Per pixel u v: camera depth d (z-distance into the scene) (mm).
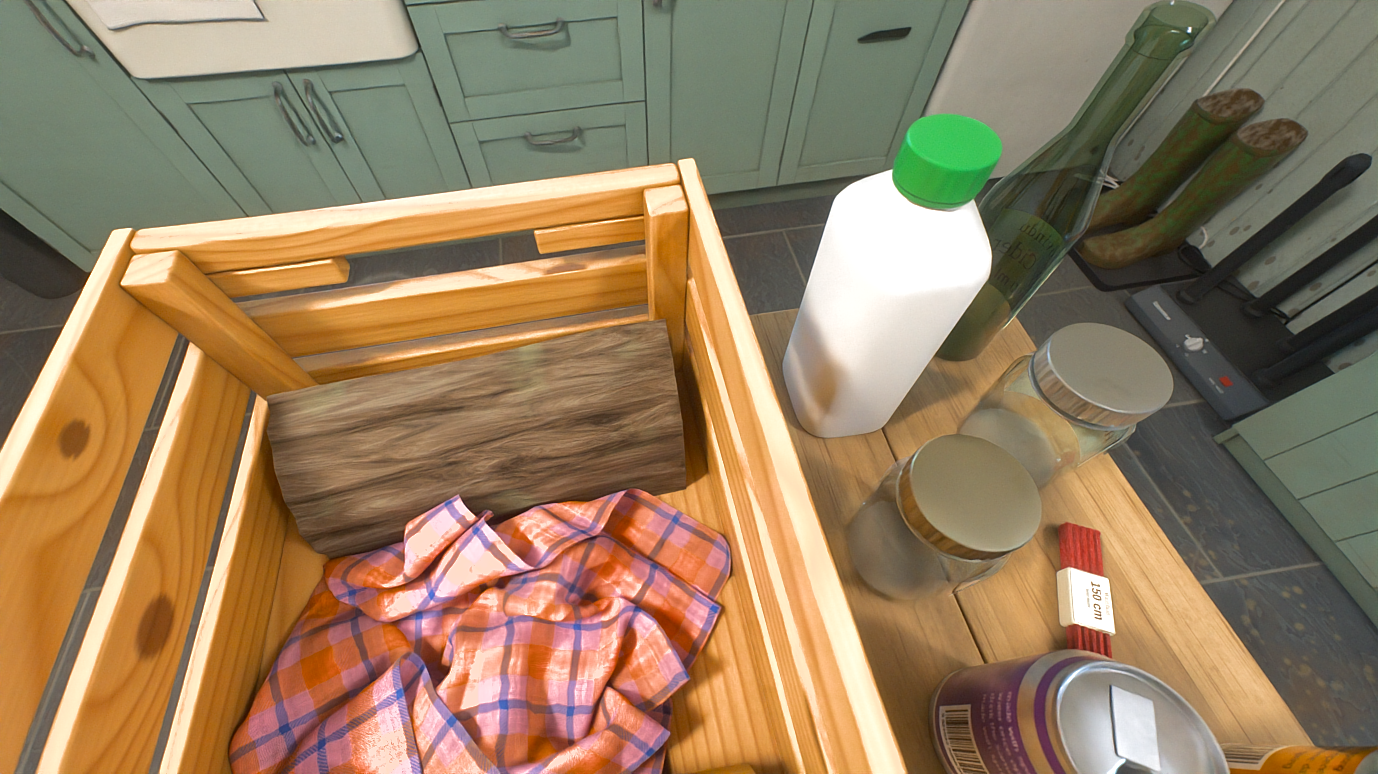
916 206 254
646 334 327
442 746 258
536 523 322
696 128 1495
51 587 214
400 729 269
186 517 279
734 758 289
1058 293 1616
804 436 400
